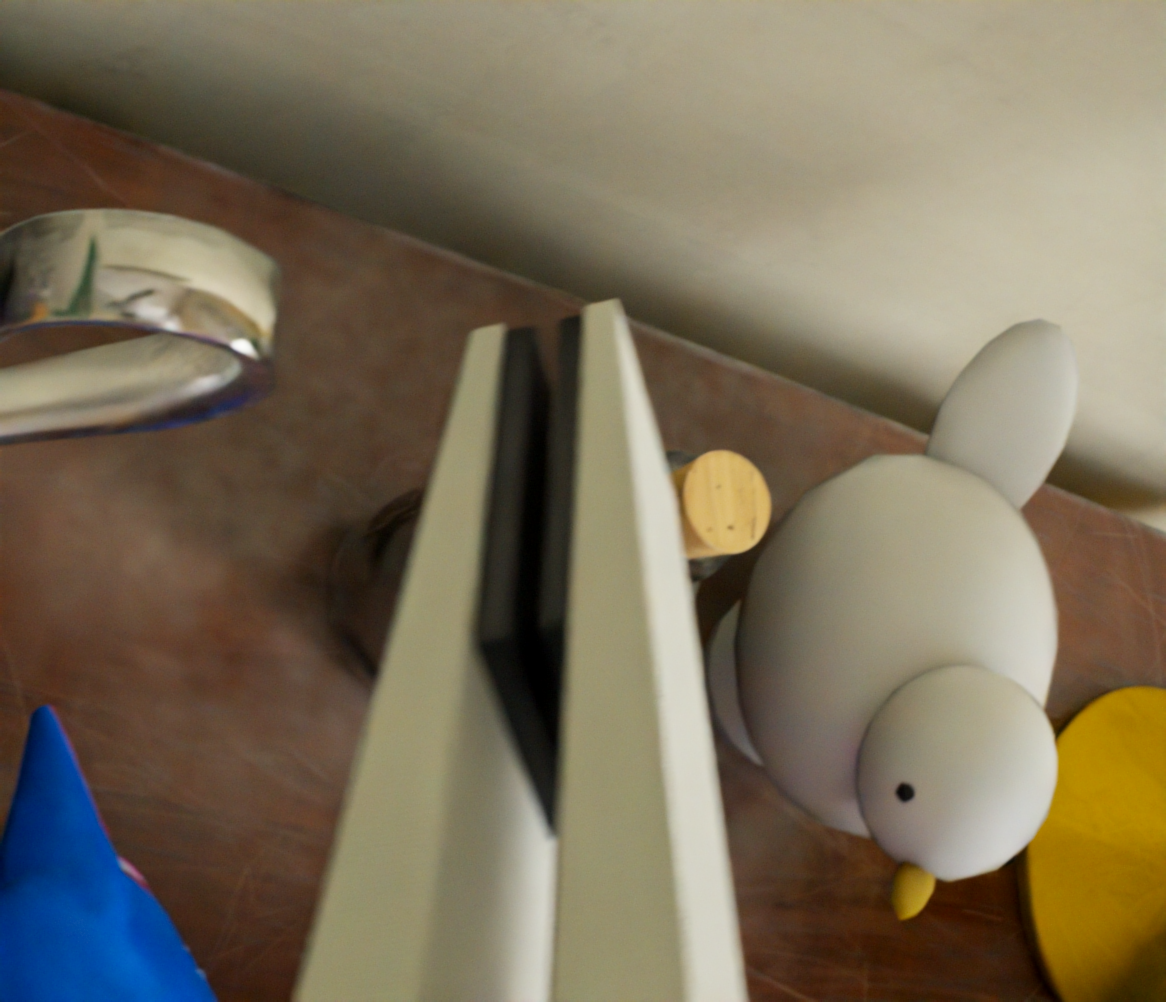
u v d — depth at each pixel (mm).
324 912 84
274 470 350
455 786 90
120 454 336
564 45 342
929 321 428
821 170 370
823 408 417
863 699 332
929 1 308
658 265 424
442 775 90
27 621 322
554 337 386
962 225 381
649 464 117
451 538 106
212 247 199
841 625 337
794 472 409
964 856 312
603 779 86
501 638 99
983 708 313
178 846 327
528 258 432
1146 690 444
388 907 83
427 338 372
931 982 401
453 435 115
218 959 326
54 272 195
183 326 196
